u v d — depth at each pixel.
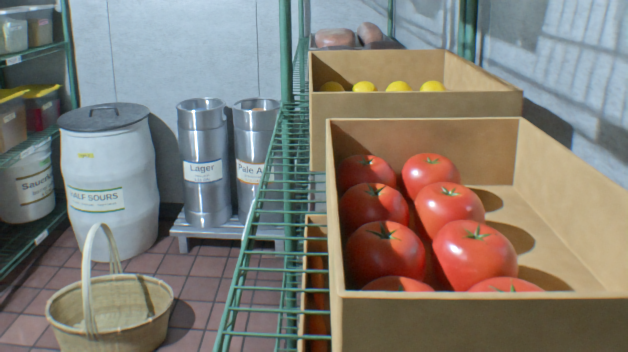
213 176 2.031
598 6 0.551
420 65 0.953
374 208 0.425
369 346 0.252
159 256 2.044
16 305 1.708
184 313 1.673
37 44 2.040
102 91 2.299
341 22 2.110
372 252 0.353
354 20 2.102
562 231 0.437
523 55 0.771
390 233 0.376
